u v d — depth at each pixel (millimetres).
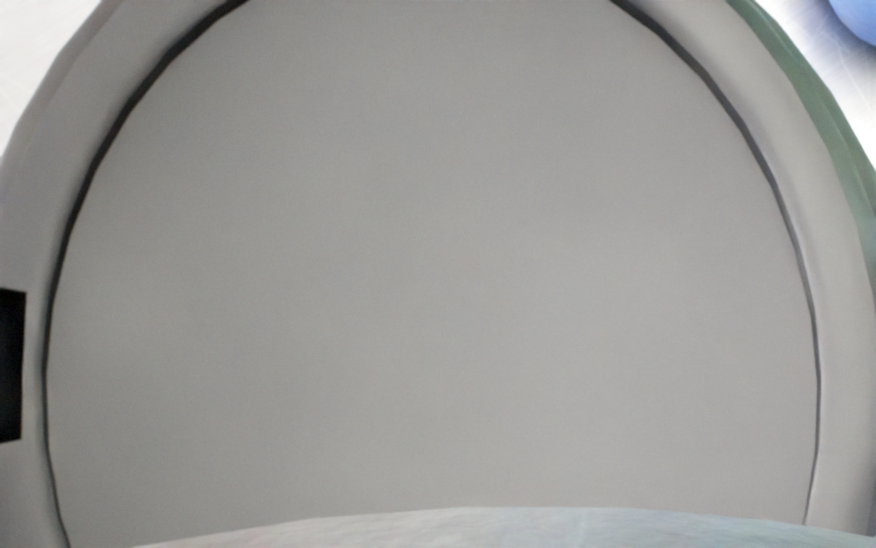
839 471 151
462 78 155
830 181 155
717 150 157
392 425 150
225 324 150
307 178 153
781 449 153
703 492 152
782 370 154
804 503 153
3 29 262
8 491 144
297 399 150
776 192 156
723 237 155
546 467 151
